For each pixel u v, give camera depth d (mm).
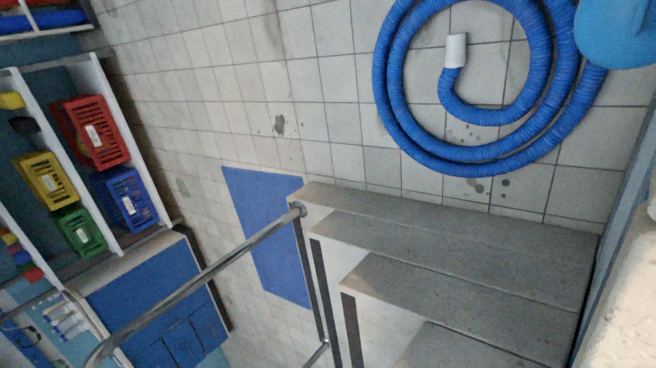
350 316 973
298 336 2451
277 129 1494
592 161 864
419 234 1067
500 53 864
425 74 1002
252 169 1756
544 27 761
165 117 2010
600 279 626
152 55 1771
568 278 822
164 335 2589
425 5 872
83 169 2384
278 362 2968
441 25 911
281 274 2127
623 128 796
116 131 2148
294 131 1440
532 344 693
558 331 708
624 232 461
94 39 2043
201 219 2425
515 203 1037
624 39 241
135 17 1693
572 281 812
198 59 1570
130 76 2012
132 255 2426
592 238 926
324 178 1477
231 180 1921
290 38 1216
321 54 1174
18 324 2319
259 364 3312
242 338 3217
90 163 2408
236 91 1527
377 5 982
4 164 2064
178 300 1055
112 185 2209
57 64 1791
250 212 1973
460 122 1012
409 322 833
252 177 1781
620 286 185
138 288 2338
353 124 1244
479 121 938
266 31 1262
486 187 1066
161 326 2549
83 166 2280
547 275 841
